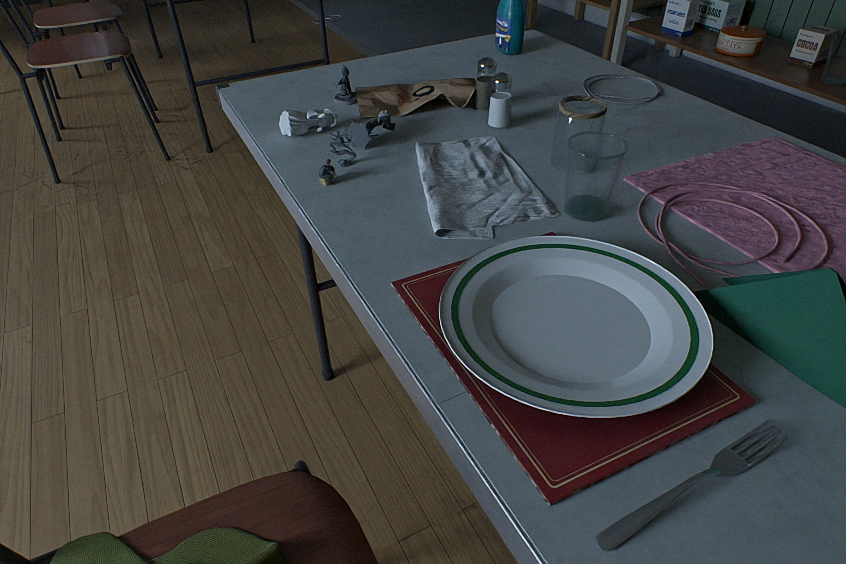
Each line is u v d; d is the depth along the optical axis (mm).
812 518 430
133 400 1489
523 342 564
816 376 522
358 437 1383
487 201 785
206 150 2578
